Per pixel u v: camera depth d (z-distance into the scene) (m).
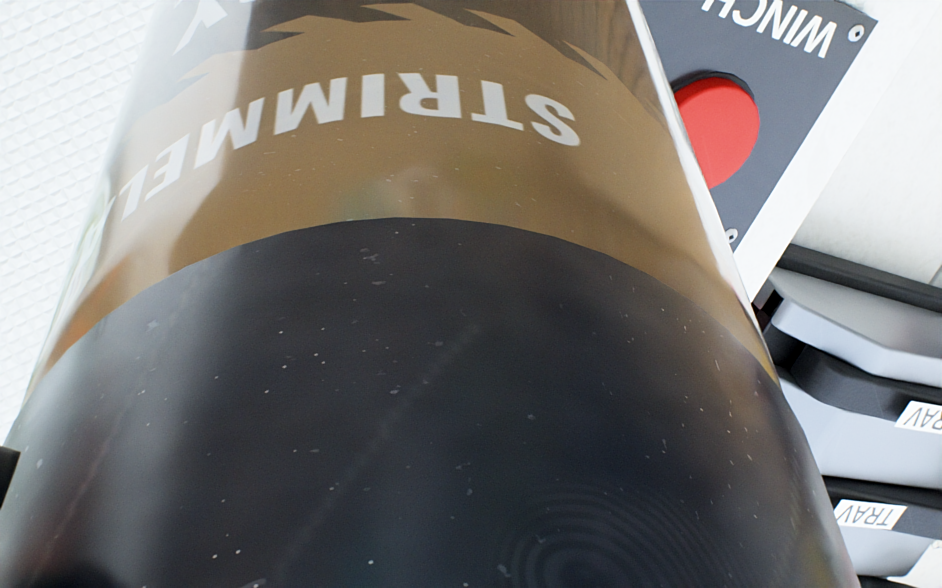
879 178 0.595
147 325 0.092
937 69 0.575
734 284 0.114
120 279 0.102
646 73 0.139
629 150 0.116
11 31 0.377
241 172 0.105
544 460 0.077
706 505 0.079
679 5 0.449
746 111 0.474
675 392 0.087
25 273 0.416
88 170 0.406
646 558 0.073
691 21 0.454
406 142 0.105
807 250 0.594
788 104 0.487
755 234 0.520
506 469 0.075
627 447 0.080
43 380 0.099
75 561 0.076
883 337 0.567
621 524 0.074
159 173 0.113
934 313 0.625
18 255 0.412
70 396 0.092
